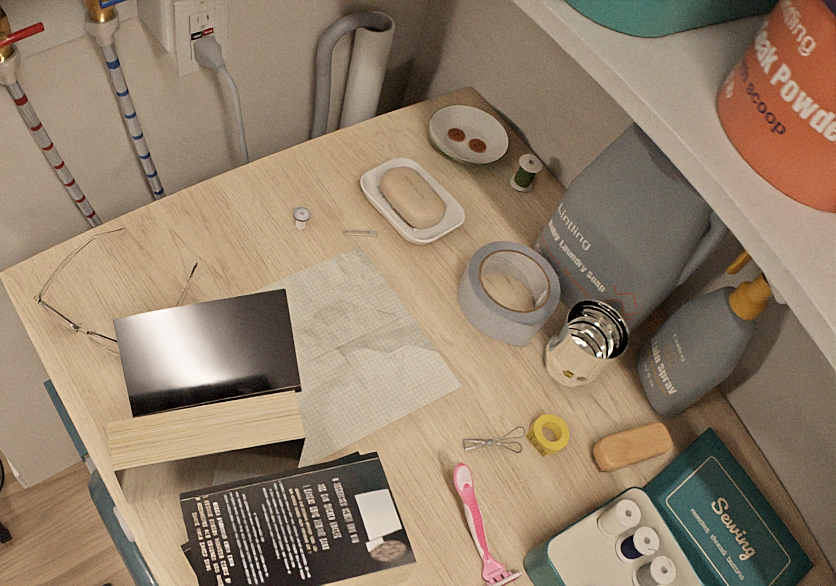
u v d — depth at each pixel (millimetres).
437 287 830
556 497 762
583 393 795
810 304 369
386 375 798
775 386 719
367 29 849
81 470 1741
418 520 754
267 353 738
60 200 949
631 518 707
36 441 1545
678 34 428
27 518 1710
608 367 805
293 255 839
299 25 849
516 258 802
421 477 767
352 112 996
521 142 897
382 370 799
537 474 768
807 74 319
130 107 790
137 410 738
